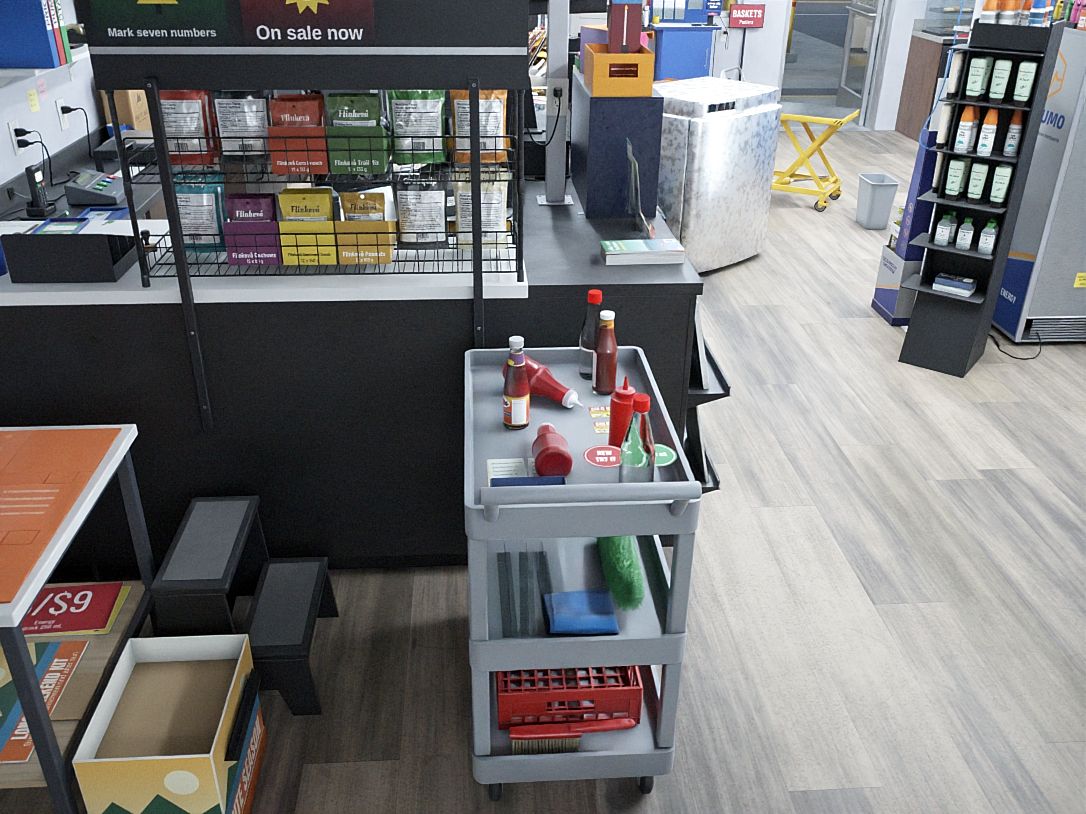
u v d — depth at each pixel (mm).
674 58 8432
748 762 2323
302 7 2188
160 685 2160
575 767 2100
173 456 2707
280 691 2399
